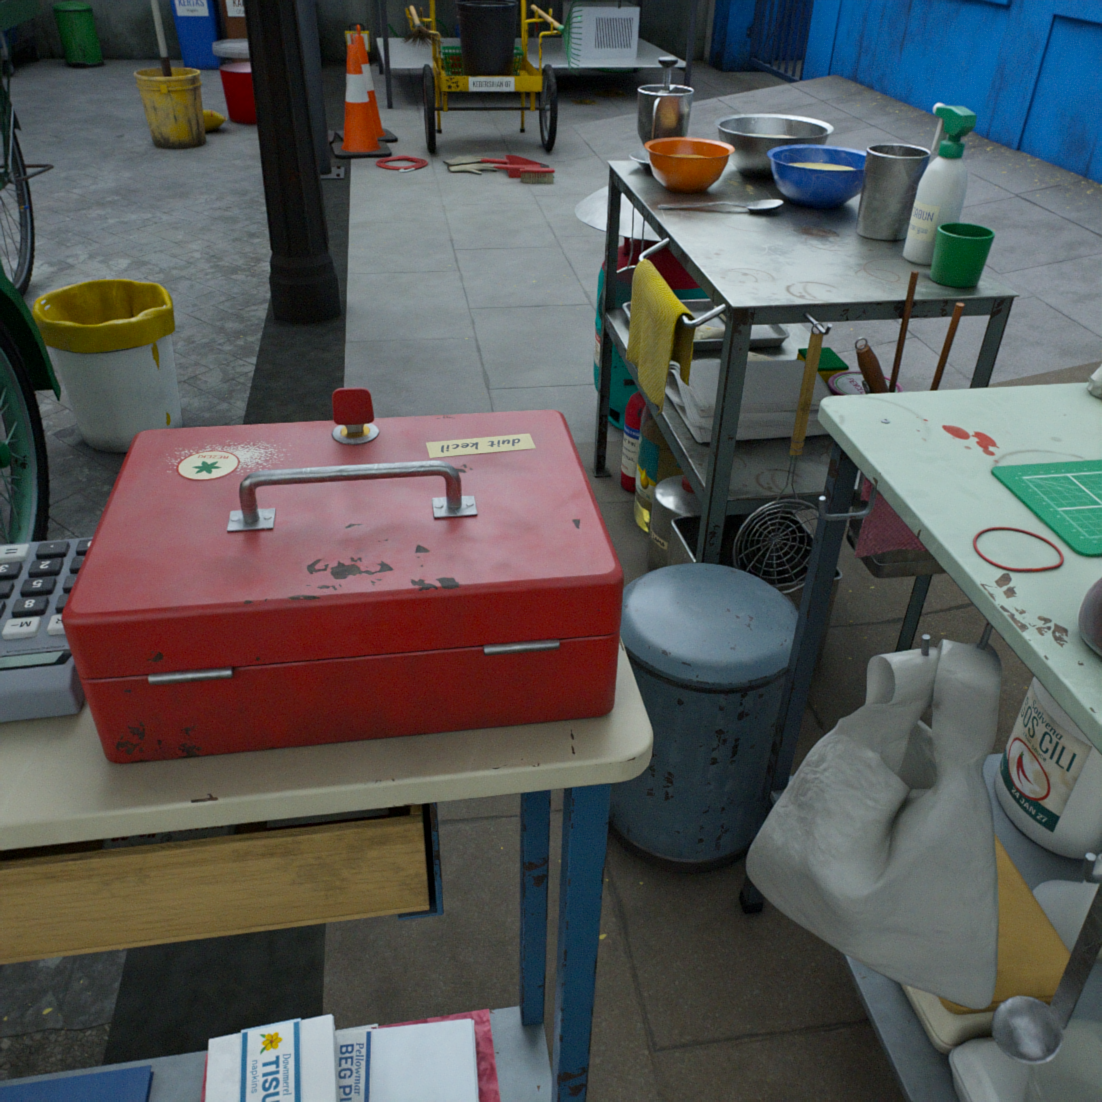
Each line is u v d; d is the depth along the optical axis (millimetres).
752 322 1314
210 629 434
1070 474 826
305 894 553
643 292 1527
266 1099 808
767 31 6916
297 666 454
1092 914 611
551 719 498
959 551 731
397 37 7281
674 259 2269
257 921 559
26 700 486
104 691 444
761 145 1780
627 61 6191
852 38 5369
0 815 446
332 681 462
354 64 4741
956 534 751
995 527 756
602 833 541
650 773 1312
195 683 450
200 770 470
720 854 1380
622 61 6187
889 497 817
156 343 2272
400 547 471
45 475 1992
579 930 587
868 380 1314
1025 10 3925
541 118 5162
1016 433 893
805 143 1780
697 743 1253
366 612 443
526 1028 949
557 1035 660
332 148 4982
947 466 839
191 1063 915
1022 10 3943
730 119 1911
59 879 515
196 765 473
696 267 1449
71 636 426
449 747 486
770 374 1680
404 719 482
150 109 4841
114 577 446
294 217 2912
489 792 481
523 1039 940
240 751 478
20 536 1904
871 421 907
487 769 475
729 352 1333
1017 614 669
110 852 516
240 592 439
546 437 568
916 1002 944
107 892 527
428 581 449
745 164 1827
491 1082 885
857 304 1324
